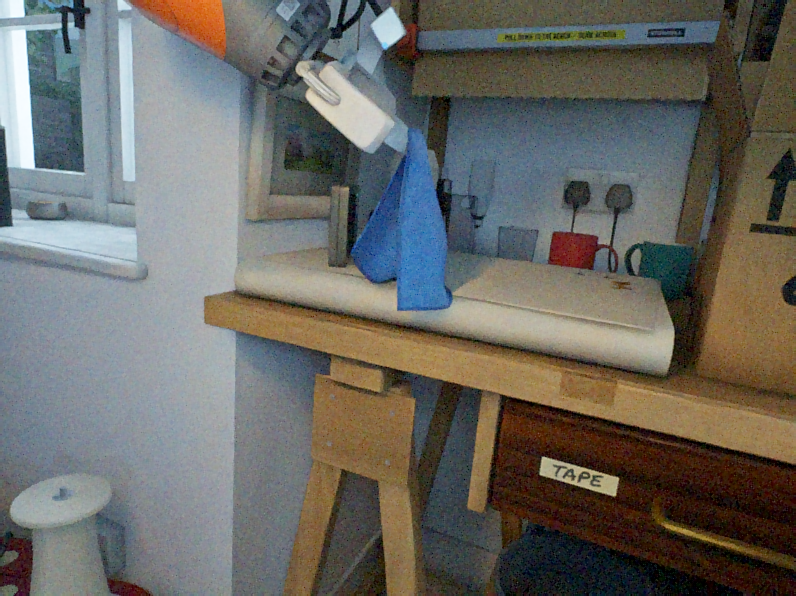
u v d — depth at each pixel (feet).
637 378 1.624
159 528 3.002
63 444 3.258
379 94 1.690
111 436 3.046
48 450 3.336
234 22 1.460
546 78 2.941
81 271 2.915
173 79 2.421
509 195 3.974
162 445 2.873
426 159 1.739
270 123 2.356
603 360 1.663
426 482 4.289
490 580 3.758
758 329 1.605
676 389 1.556
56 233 3.426
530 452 1.710
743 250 1.590
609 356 1.644
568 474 1.668
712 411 1.464
